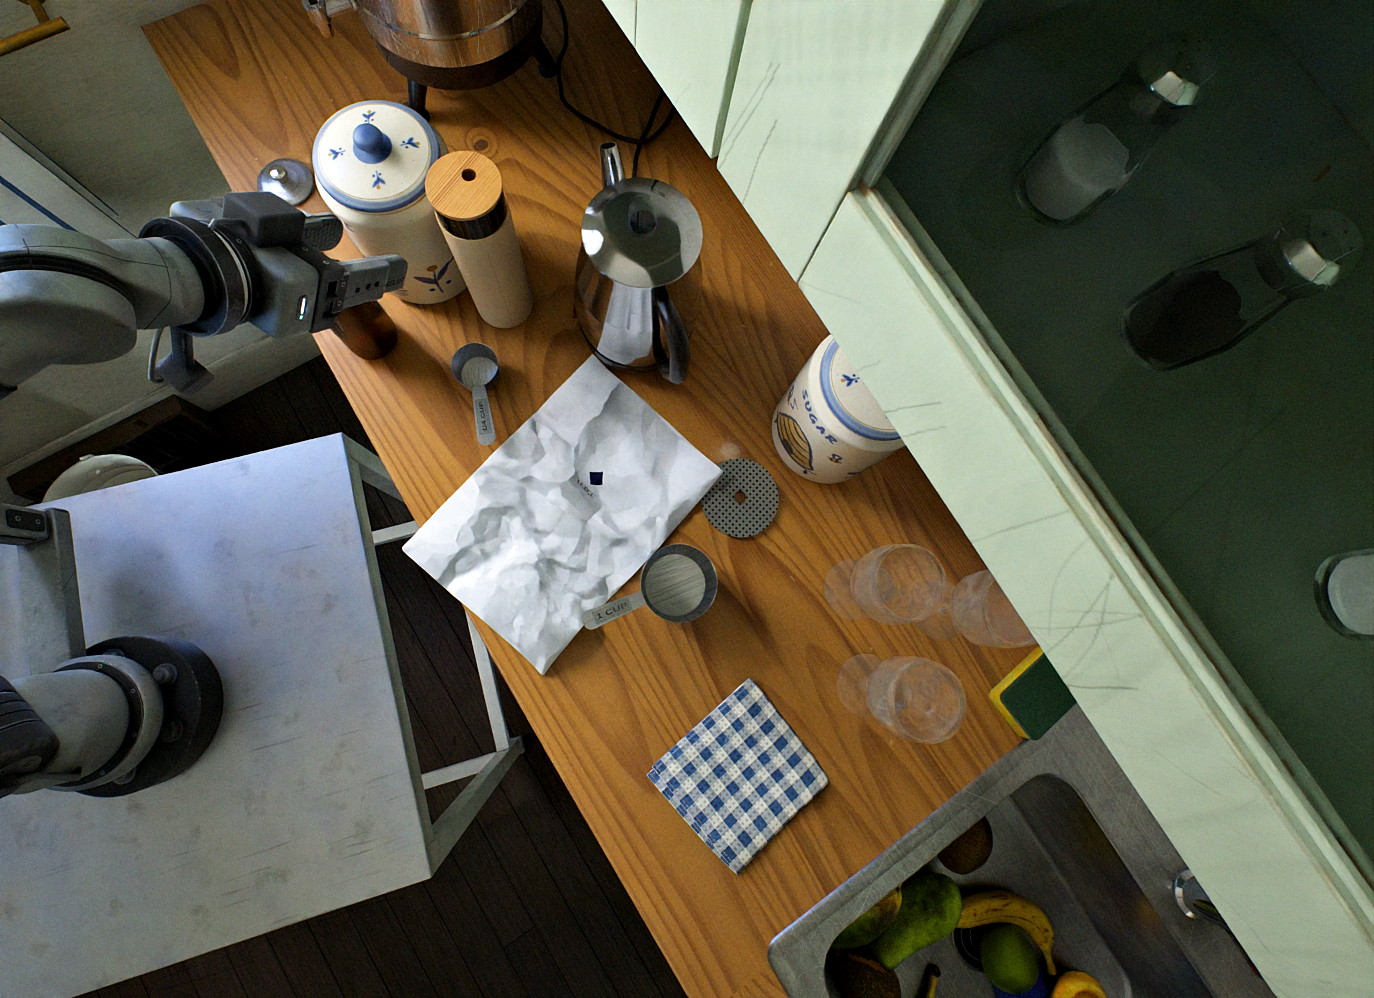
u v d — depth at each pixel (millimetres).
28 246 313
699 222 644
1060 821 849
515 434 791
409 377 798
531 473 775
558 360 821
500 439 794
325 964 1441
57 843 730
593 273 647
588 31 921
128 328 342
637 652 761
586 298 692
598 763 733
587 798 725
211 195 1148
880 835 747
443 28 714
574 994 1478
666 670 760
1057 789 816
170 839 742
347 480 841
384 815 768
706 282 862
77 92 898
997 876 913
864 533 816
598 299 673
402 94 873
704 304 856
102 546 796
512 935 1489
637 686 754
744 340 851
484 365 810
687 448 809
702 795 730
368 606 813
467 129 872
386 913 1473
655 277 624
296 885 745
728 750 743
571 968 1488
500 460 779
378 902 1476
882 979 806
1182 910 756
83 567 789
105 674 679
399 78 878
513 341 820
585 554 776
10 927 710
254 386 1667
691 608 776
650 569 780
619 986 1490
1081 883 884
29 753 554
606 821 722
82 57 866
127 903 725
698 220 644
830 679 777
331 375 1703
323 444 847
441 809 1527
